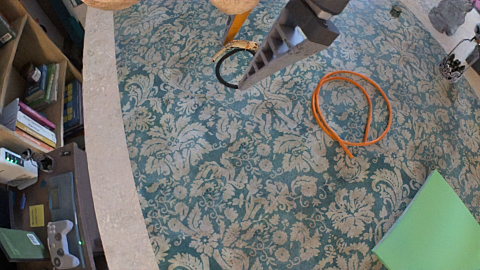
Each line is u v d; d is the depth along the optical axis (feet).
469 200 0.970
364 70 1.301
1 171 1.756
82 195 2.273
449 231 0.887
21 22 2.283
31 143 2.171
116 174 1.074
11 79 2.860
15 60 2.889
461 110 1.194
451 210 0.928
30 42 2.807
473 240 0.850
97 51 1.404
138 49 1.386
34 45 2.894
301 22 0.469
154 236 0.959
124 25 1.488
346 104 1.210
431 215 0.928
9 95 2.765
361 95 1.232
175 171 1.079
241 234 0.966
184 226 0.979
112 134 1.160
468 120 1.166
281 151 1.113
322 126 1.143
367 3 1.565
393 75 1.290
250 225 0.981
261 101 1.220
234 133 1.151
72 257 1.766
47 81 3.075
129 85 1.276
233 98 1.228
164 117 1.191
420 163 1.070
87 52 1.406
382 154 1.096
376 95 1.232
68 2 4.198
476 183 1.004
